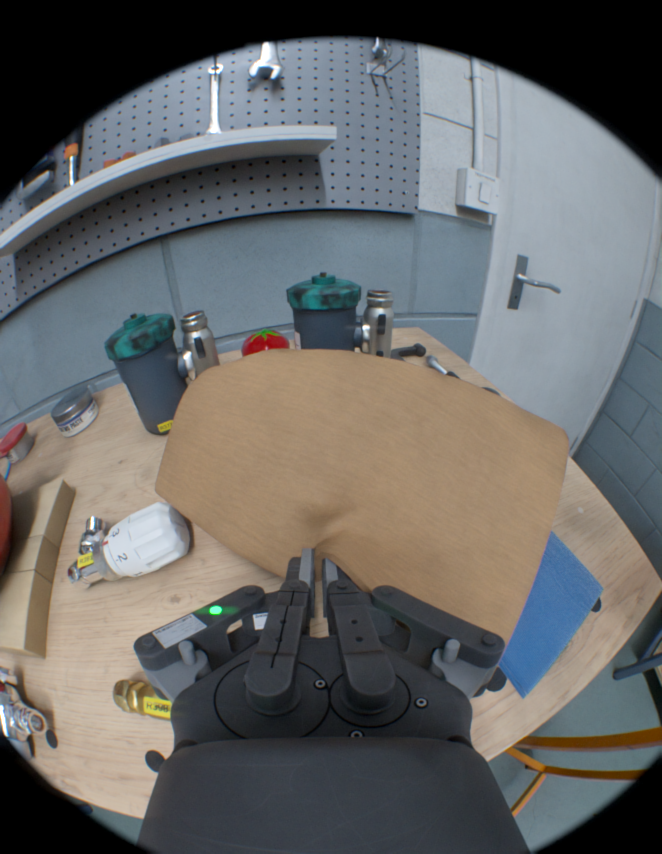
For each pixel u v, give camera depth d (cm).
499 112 20.3
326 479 16.5
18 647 10.0
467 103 20.0
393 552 15.6
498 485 17.2
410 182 33.0
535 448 18.0
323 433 17.3
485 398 19.3
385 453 17.6
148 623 17.0
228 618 9.3
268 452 17.2
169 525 18.6
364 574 13.3
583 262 51.7
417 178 32.5
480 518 16.6
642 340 78.2
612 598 16.8
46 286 24.3
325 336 31.0
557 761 46.3
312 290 27.3
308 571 13.2
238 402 18.7
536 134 23.5
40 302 26.6
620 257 50.3
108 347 22.3
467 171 31.0
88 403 34.1
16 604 12.5
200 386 20.2
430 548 15.9
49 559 18.1
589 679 12.6
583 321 68.4
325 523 16.8
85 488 26.1
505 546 15.6
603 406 112.6
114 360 23.8
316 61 11.7
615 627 14.9
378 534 16.7
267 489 16.6
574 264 52.1
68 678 12.0
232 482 17.6
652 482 89.5
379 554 15.2
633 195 29.9
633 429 97.6
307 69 13.0
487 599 13.7
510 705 13.0
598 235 44.5
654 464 87.5
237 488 17.4
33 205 12.4
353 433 17.5
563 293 59.1
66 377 38.7
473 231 43.6
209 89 12.3
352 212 37.6
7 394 32.4
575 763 42.4
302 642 8.4
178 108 13.4
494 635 8.2
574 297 60.7
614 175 26.4
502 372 75.1
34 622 13.0
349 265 44.9
